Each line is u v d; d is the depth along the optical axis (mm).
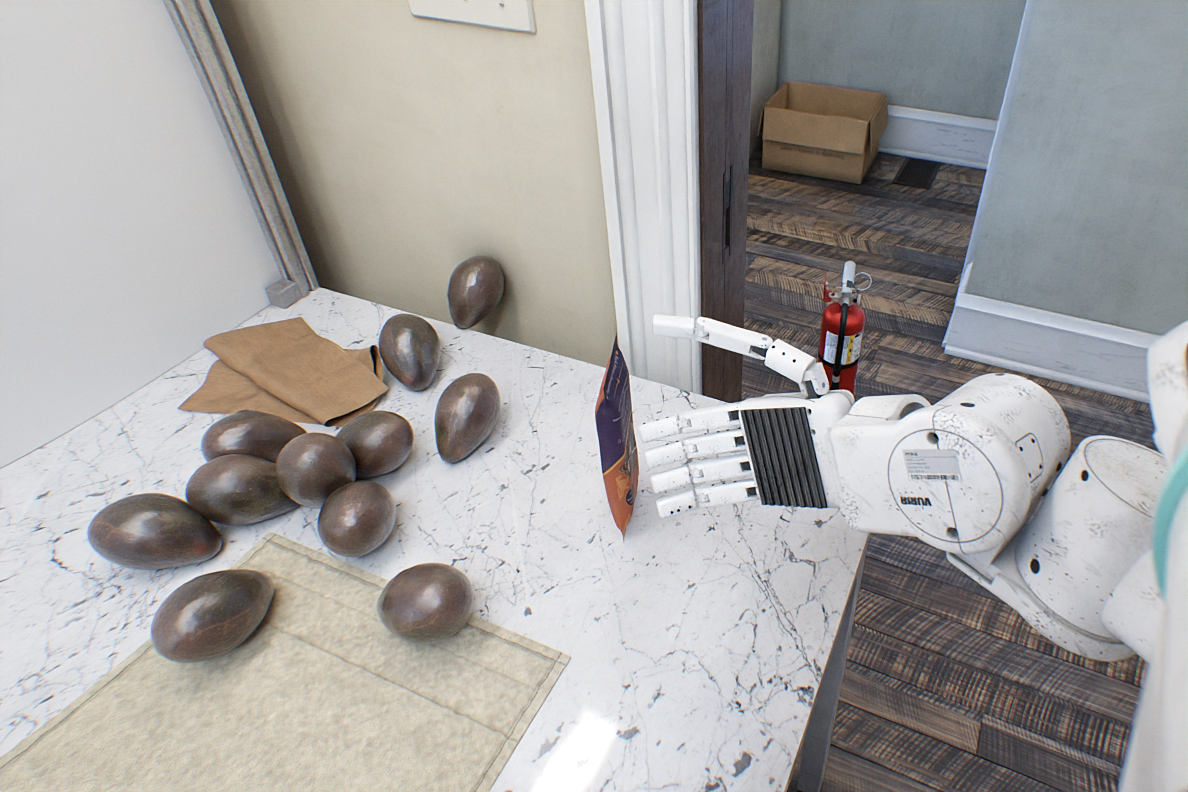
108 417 891
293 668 649
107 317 878
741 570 727
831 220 2889
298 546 747
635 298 940
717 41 776
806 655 660
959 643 1538
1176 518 140
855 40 3167
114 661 661
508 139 909
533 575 723
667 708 624
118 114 841
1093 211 1892
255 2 947
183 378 945
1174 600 126
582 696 632
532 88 855
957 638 1547
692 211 845
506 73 857
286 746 600
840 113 3298
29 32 772
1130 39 1659
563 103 849
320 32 932
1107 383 2121
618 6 737
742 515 778
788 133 3088
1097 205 1880
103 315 873
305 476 715
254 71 1016
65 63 795
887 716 1424
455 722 614
